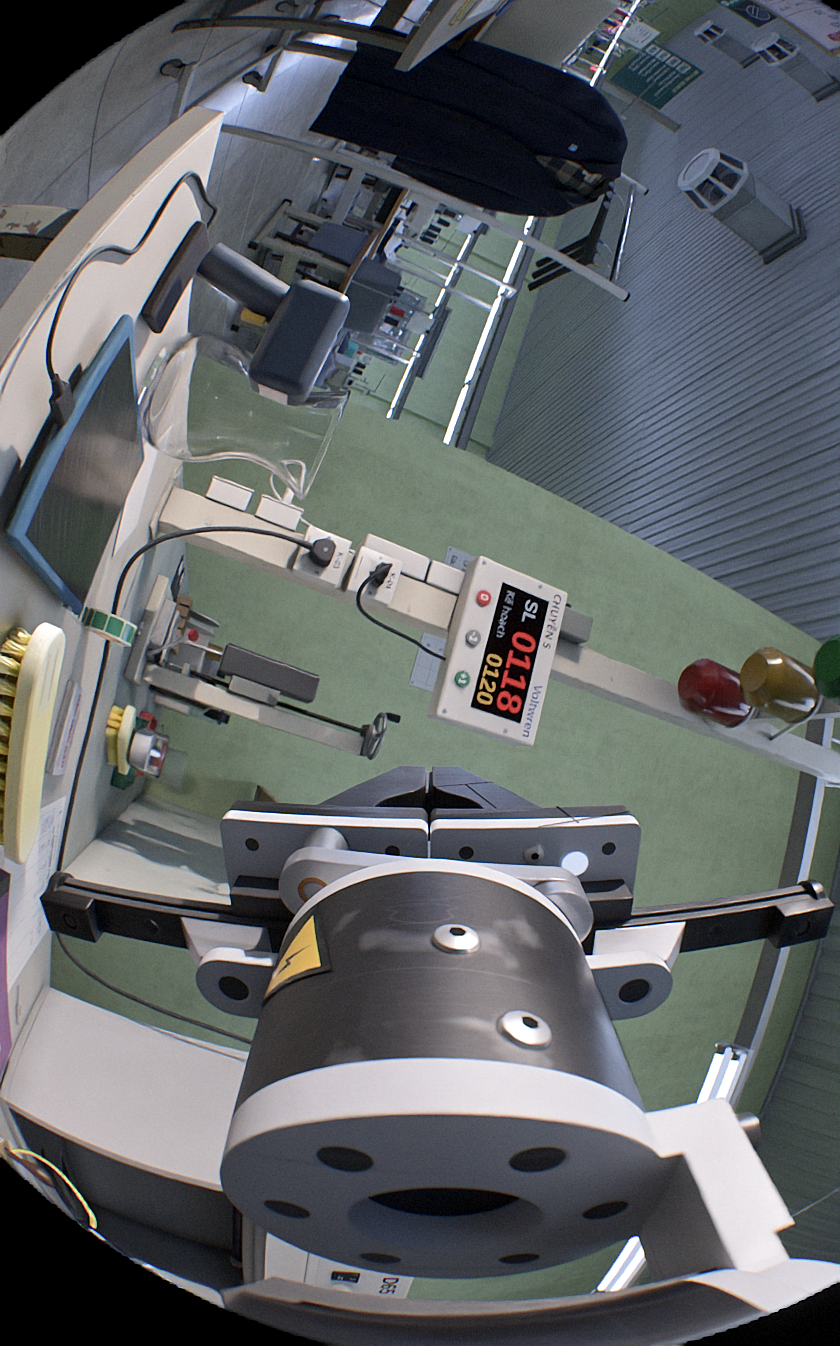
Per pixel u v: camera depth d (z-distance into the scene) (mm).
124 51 486
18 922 483
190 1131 457
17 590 360
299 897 102
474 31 1234
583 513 3028
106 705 890
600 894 122
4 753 361
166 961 1933
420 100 1397
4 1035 342
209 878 1145
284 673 1192
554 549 2926
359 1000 64
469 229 4307
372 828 120
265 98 1714
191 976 1967
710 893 3109
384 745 2459
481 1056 55
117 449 431
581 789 2829
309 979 72
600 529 3061
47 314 233
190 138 263
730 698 1047
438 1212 60
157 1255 402
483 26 1207
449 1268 54
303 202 3953
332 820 121
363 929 79
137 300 365
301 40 1360
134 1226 479
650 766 3017
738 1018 3131
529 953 79
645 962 102
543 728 2781
